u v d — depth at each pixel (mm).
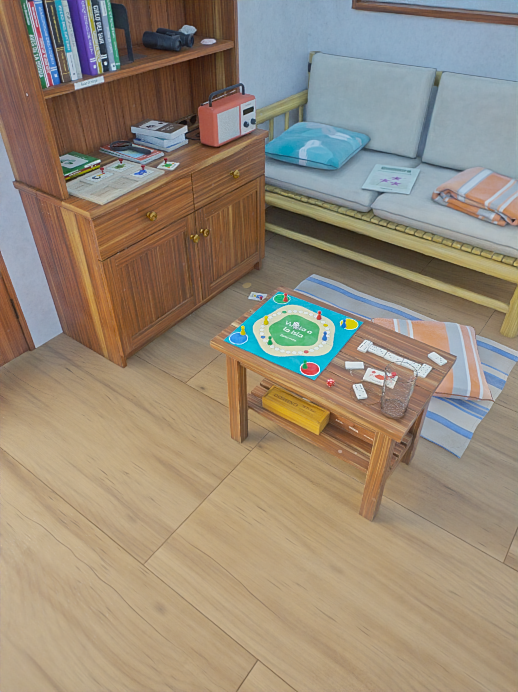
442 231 2206
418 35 2527
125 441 1800
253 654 1288
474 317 2327
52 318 2191
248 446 1781
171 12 2065
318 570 1449
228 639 1315
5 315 2005
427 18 2466
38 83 1483
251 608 1372
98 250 1729
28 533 1539
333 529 1544
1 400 1952
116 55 1680
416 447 1708
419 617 1353
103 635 1323
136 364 2101
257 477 1685
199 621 1348
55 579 1434
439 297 2446
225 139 2044
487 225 2110
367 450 1576
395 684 1237
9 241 1901
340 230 2950
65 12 1502
